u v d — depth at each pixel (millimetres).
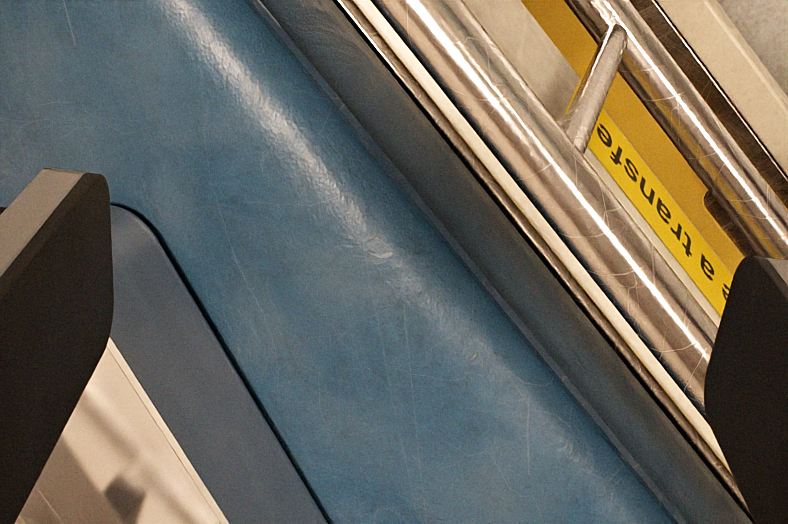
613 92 838
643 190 359
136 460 420
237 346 354
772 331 99
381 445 346
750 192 378
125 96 315
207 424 334
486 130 267
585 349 341
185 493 416
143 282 325
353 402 341
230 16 293
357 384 336
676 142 382
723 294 366
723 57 788
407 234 305
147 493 429
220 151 309
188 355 334
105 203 106
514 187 359
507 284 325
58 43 316
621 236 269
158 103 310
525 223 364
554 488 321
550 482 320
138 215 341
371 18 350
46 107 334
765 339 100
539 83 340
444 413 324
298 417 359
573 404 321
